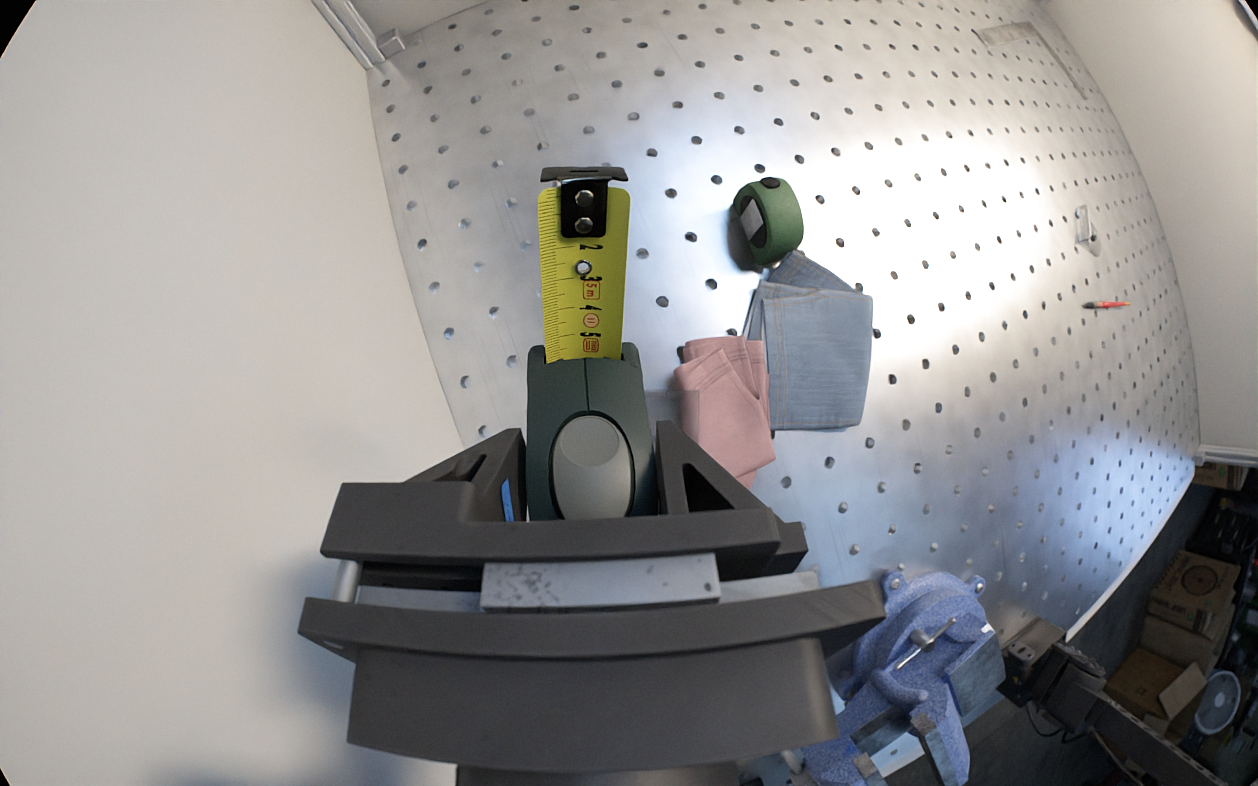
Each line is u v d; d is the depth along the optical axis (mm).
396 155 400
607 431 122
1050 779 1489
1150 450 448
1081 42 390
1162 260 442
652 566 73
